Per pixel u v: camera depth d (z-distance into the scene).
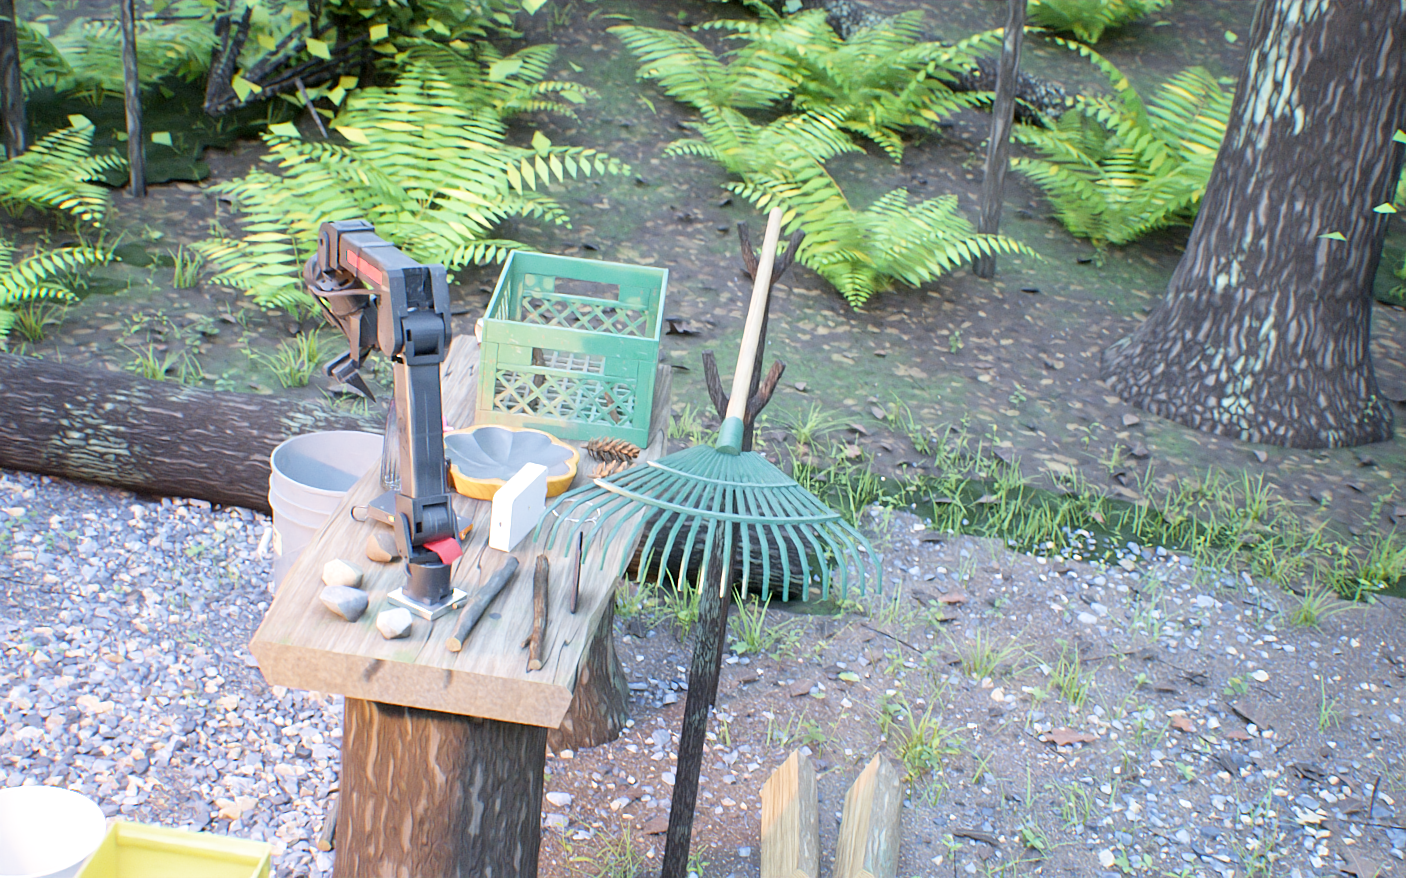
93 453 4.118
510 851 2.622
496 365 3.112
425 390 2.489
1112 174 6.990
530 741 2.567
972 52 7.321
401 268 2.462
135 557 3.960
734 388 2.710
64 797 2.714
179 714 3.421
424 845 2.565
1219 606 4.421
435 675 2.419
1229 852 3.433
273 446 4.101
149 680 3.518
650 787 3.395
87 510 4.126
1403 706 4.071
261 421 4.123
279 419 4.129
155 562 3.951
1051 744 3.725
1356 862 3.444
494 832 2.586
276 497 3.613
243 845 1.696
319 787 3.263
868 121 7.330
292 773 3.294
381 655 2.424
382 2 6.809
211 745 3.339
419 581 2.527
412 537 2.508
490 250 5.581
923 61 7.449
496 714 2.434
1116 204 6.607
